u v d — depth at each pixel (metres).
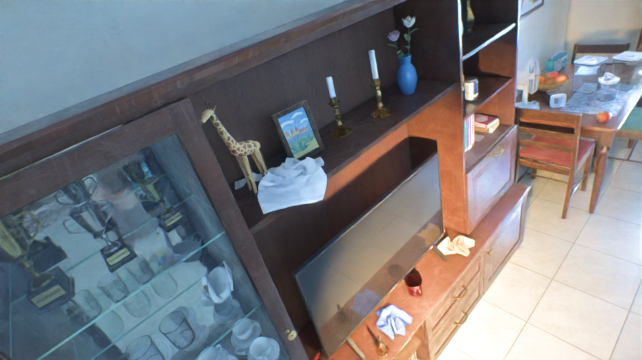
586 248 2.397
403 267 1.781
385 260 1.648
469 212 1.945
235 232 0.937
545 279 2.279
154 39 1.050
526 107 2.672
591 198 2.577
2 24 0.825
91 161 0.673
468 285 1.987
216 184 0.863
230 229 0.924
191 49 1.128
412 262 1.832
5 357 0.662
